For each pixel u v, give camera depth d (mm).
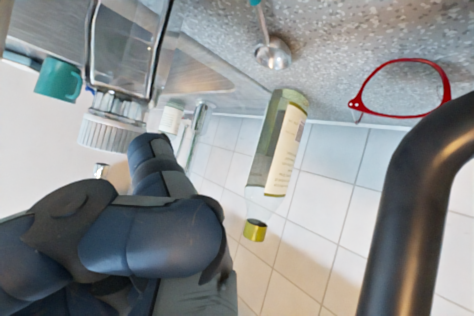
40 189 825
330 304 317
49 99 794
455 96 181
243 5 141
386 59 157
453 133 73
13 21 390
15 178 772
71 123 852
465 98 74
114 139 106
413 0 105
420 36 126
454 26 113
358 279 298
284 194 290
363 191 316
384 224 84
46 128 804
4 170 749
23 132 764
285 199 406
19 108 746
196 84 434
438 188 76
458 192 246
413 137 83
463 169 247
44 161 817
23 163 779
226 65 242
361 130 334
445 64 145
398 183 83
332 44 156
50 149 823
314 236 354
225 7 148
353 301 297
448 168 76
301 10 131
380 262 82
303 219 373
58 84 491
